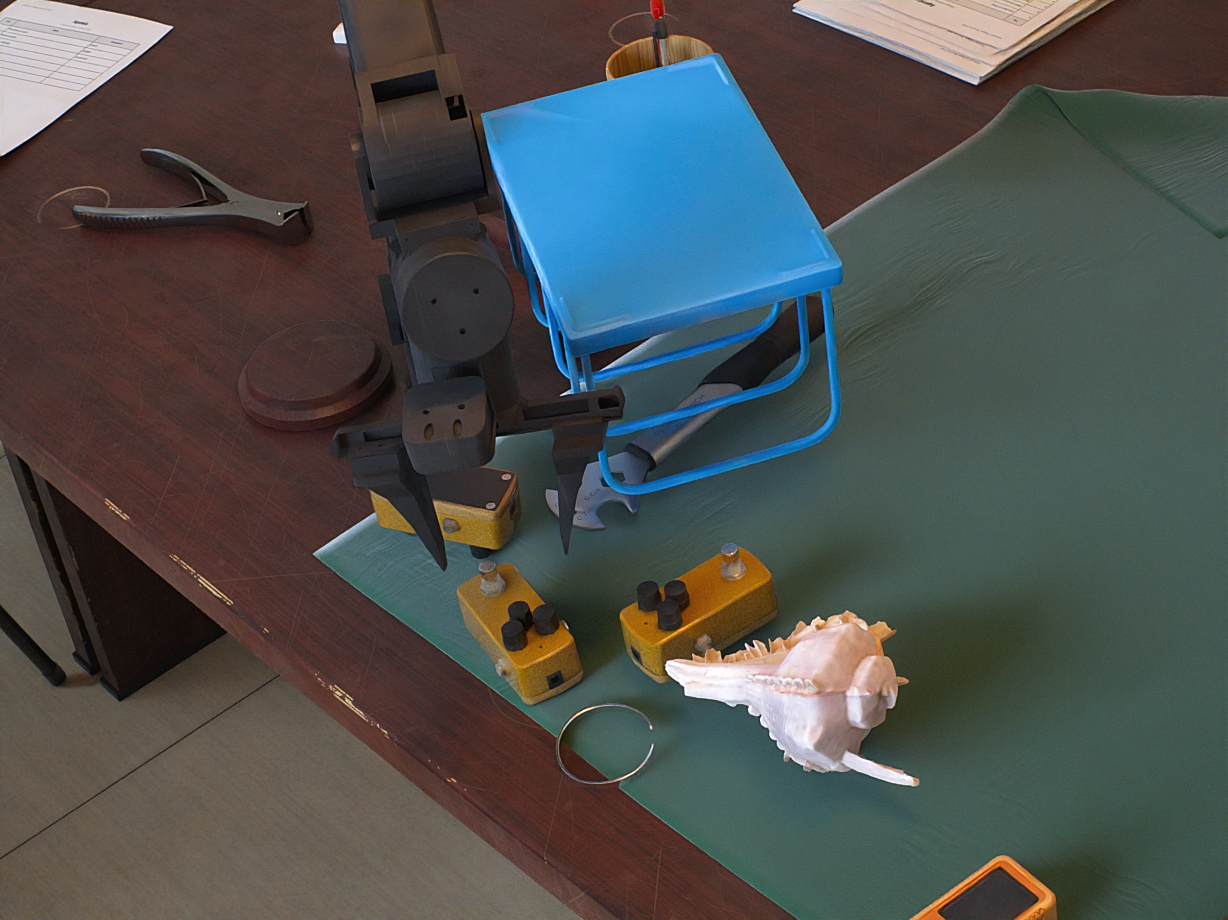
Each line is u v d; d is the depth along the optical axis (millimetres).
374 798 2461
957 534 1533
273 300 1837
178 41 2190
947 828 1343
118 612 2566
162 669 2641
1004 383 1646
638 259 1501
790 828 1359
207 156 2019
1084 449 1582
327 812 2454
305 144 2012
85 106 2119
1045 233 1778
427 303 1307
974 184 1839
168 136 2055
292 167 1986
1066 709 1402
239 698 2601
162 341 1814
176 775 2521
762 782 1389
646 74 1643
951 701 1420
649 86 1633
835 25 2049
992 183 1837
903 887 1314
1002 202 1816
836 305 1739
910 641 1464
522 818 1392
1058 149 1863
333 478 1659
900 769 1383
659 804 1386
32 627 2734
